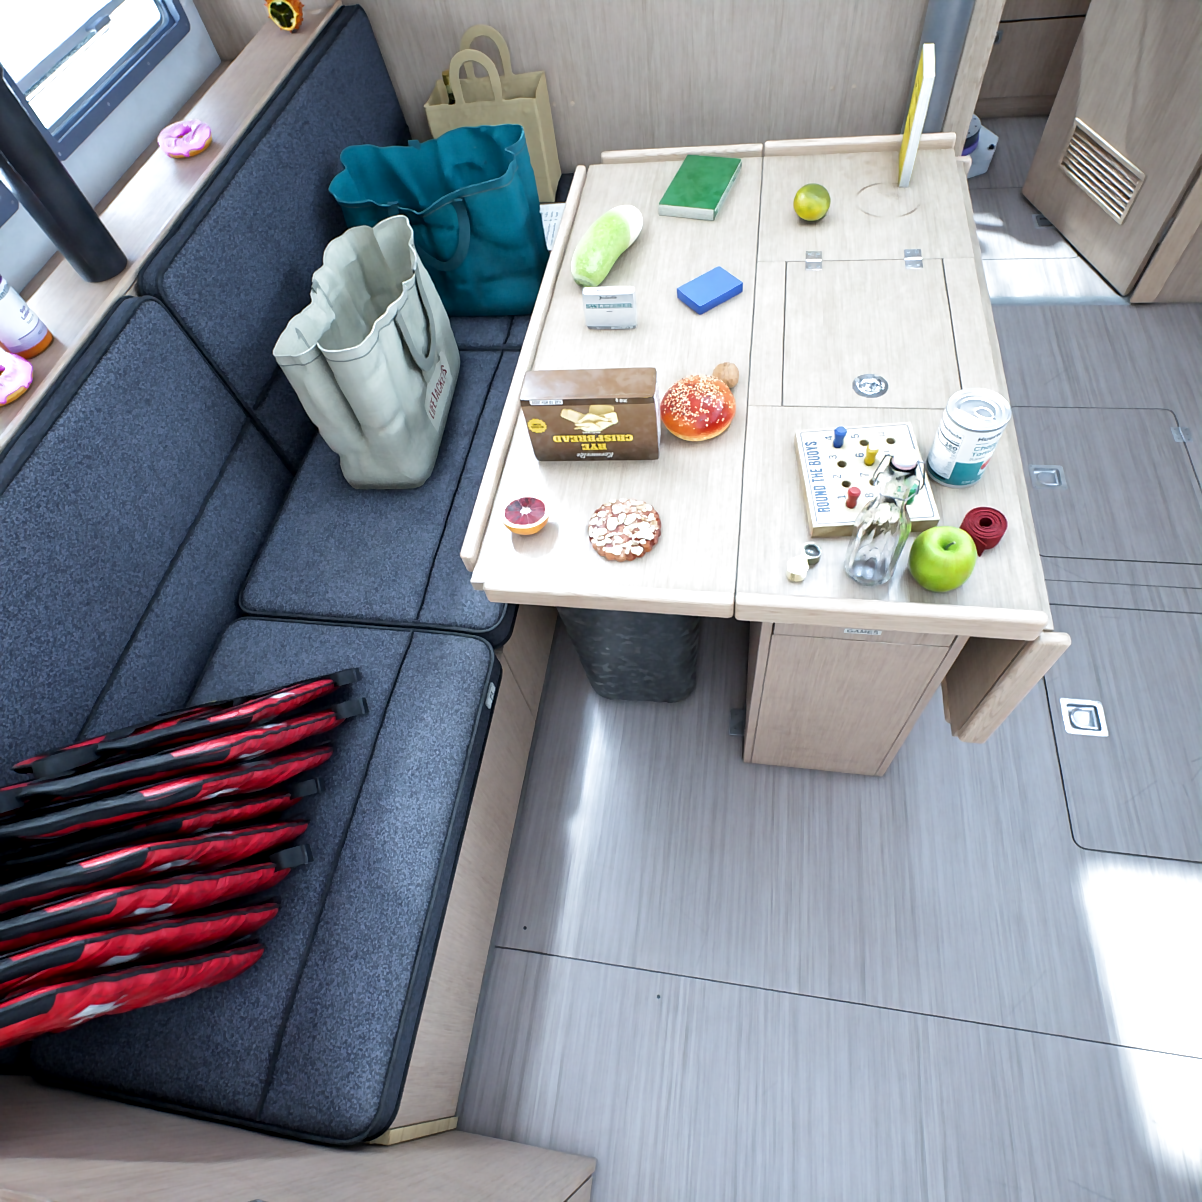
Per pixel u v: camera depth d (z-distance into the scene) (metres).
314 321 1.407
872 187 1.396
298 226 1.564
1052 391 2.015
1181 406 1.935
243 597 1.398
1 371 1.132
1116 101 2.026
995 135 2.615
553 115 1.958
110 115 1.644
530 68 1.870
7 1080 0.997
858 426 1.052
